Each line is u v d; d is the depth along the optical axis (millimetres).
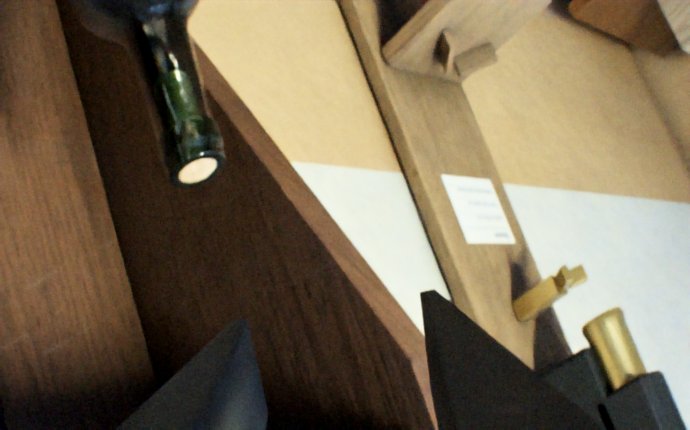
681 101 1753
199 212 554
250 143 528
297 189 517
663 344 1270
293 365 500
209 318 546
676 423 858
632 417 849
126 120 605
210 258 547
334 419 480
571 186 1283
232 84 827
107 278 584
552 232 1171
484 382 71
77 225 586
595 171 1376
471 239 959
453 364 74
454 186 984
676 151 1736
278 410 507
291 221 503
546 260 1122
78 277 568
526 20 1040
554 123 1343
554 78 1429
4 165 565
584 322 1121
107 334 565
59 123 614
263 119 837
